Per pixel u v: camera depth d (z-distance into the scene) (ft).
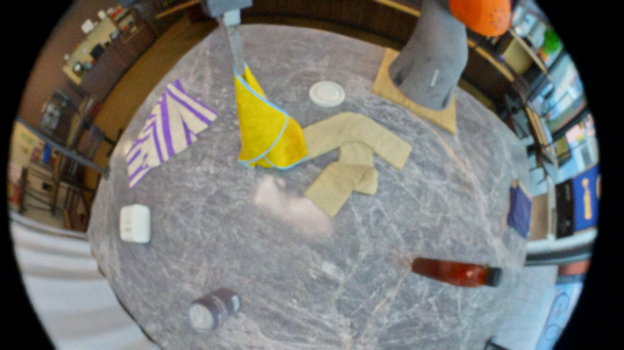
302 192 1.286
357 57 1.667
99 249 1.221
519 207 1.001
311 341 0.987
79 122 2.191
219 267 1.168
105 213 1.348
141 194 1.370
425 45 0.938
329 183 1.254
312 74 1.602
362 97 1.492
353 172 1.177
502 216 1.089
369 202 1.239
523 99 1.648
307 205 1.259
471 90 4.631
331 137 1.357
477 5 0.282
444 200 1.199
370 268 1.115
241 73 0.641
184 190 1.346
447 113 1.367
